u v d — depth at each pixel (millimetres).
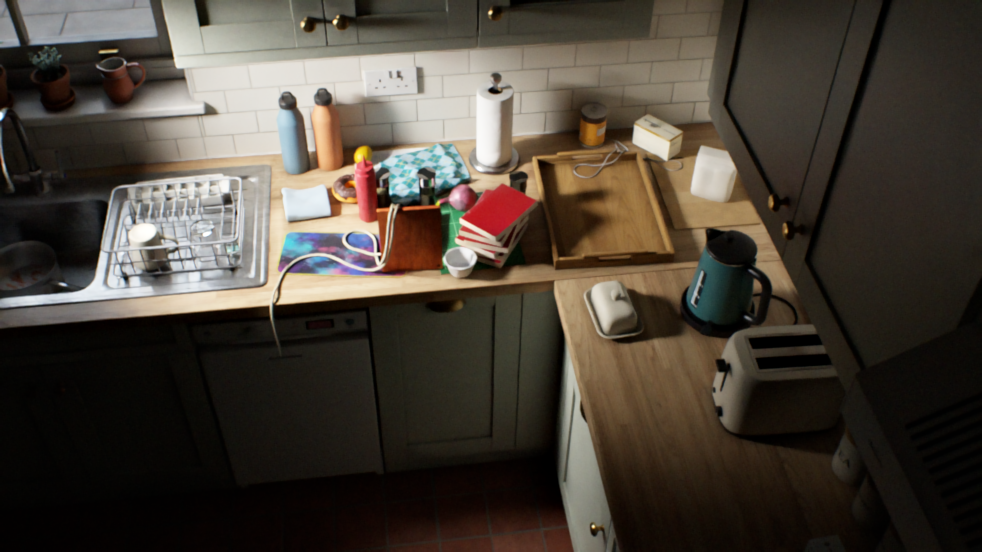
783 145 1792
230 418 2823
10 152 2800
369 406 2866
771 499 2090
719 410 2198
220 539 3034
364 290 2523
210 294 2508
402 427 2951
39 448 2817
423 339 2713
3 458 2827
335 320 2602
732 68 2001
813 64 1641
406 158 2904
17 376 2595
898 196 1407
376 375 2776
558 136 2992
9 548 3000
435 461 3199
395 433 2966
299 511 3108
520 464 3240
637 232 2674
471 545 3027
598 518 2485
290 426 2882
